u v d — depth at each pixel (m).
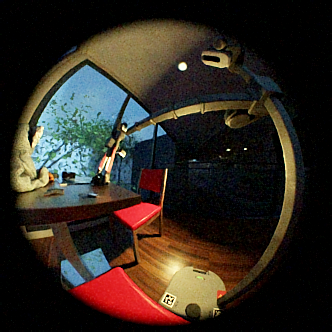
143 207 0.602
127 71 0.542
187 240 0.626
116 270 0.086
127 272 0.222
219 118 1.534
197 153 4.822
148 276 0.223
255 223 0.528
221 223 0.839
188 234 0.727
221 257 0.308
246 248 0.265
